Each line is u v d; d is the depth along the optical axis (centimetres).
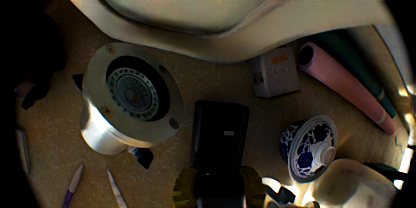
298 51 26.9
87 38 18.8
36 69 10.9
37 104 17.3
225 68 24.2
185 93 23.3
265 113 26.6
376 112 30.1
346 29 25.3
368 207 16.7
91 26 18.7
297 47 26.8
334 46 25.1
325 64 23.2
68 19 17.2
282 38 10.7
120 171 22.2
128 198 22.9
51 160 18.8
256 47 13.6
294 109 27.9
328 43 25.1
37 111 17.4
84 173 20.7
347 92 26.5
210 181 9.4
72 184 19.1
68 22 17.3
